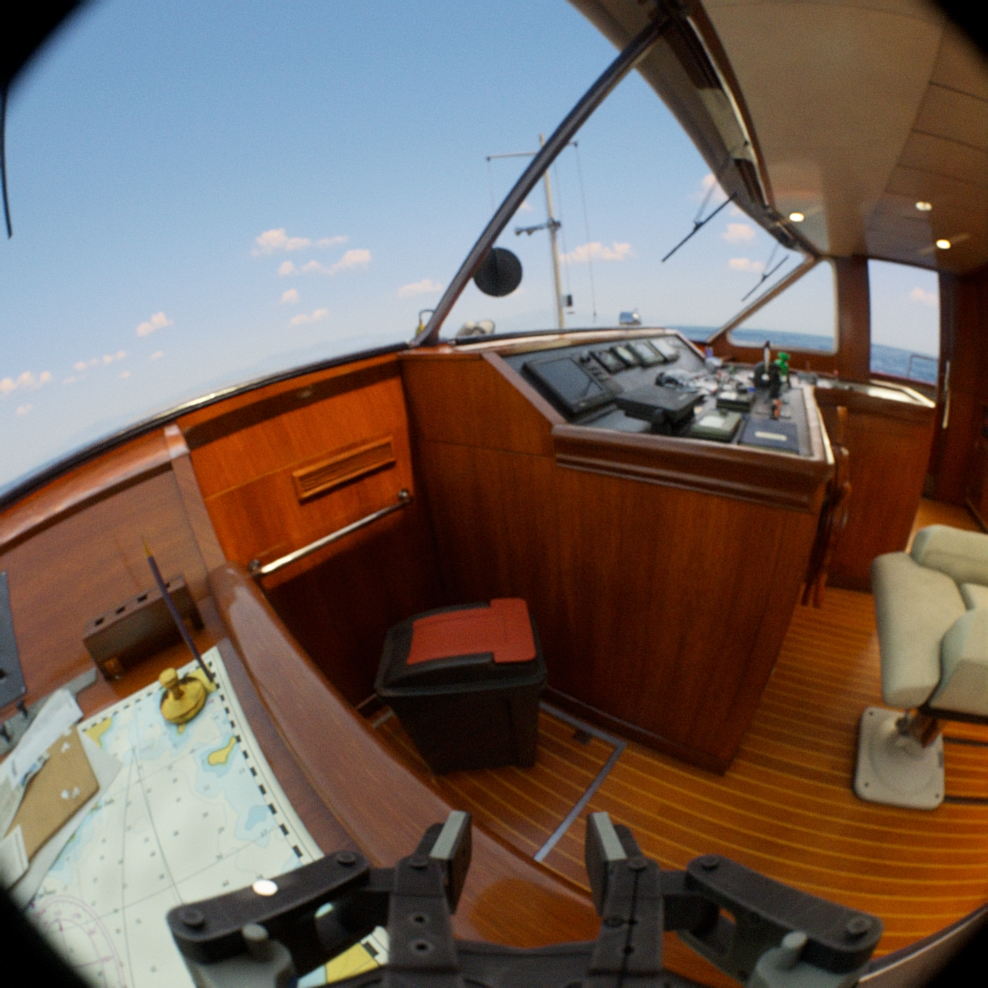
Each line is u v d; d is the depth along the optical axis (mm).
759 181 1254
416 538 1347
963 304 1300
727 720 828
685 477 735
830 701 966
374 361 1145
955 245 924
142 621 313
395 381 1204
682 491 757
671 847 714
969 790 331
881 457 1206
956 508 1748
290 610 1002
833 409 1299
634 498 838
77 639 284
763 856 592
